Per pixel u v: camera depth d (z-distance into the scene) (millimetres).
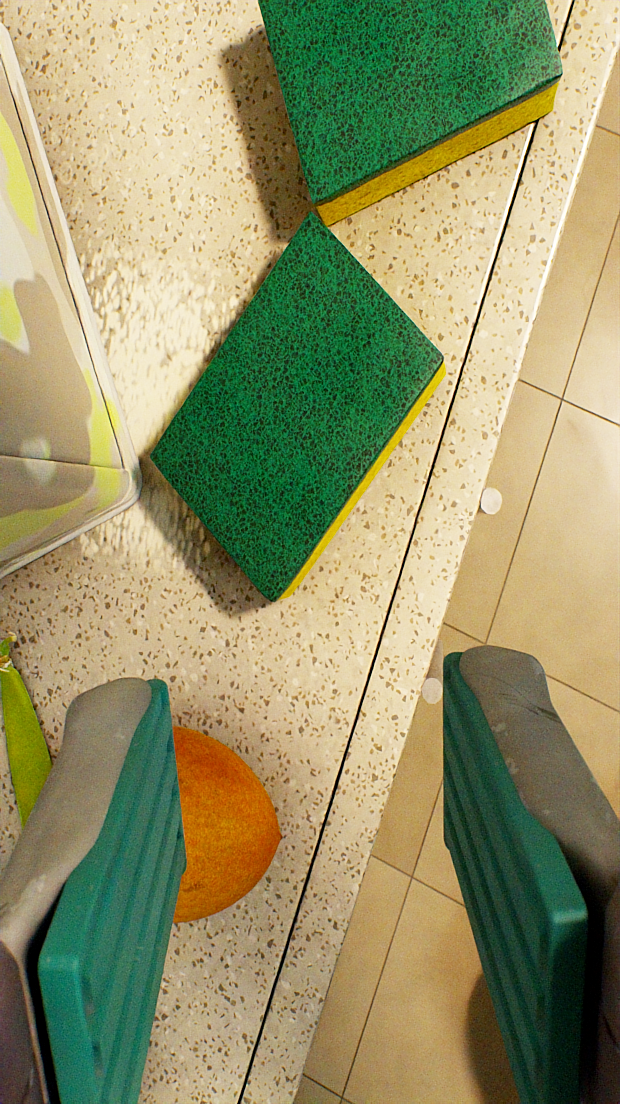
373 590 327
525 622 1127
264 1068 341
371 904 1175
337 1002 1187
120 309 341
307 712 333
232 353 302
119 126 339
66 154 343
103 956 72
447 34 284
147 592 343
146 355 339
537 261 313
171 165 336
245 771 309
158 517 341
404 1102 1175
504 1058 1149
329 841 333
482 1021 1153
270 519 299
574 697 1119
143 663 344
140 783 91
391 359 291
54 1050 69
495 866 85
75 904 72
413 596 324
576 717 1119
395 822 1165
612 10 305
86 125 341
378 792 329
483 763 89
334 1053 1191
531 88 281
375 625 327
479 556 1135
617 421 1099
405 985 1170
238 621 337
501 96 283
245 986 341
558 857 73
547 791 80
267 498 299
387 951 1173
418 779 1158
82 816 82
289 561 298
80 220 343
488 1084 1154
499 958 84
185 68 334
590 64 307
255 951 340
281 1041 339
